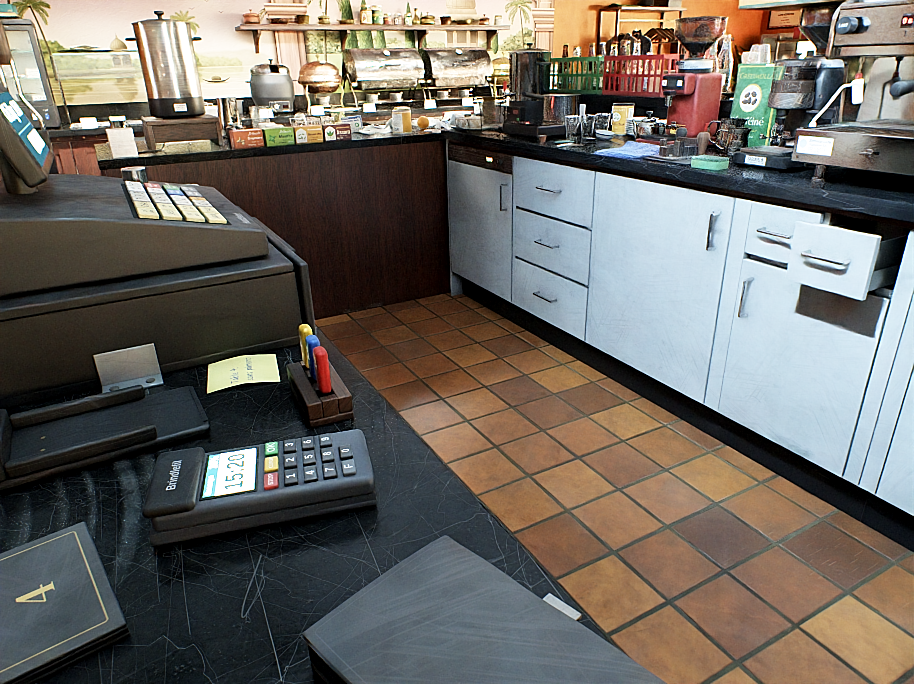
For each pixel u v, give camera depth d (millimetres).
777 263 1815
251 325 748
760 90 2224
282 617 396
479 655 335
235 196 2958
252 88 4896
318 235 3218
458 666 329
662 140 2128
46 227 640
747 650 1435
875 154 1522
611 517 1862
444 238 3581
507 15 6215
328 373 600
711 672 1386
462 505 493
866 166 1546
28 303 635
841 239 1499
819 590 1590
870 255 1449
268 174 2996
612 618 1527
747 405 1992
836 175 1786
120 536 469
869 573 1639
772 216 1774
